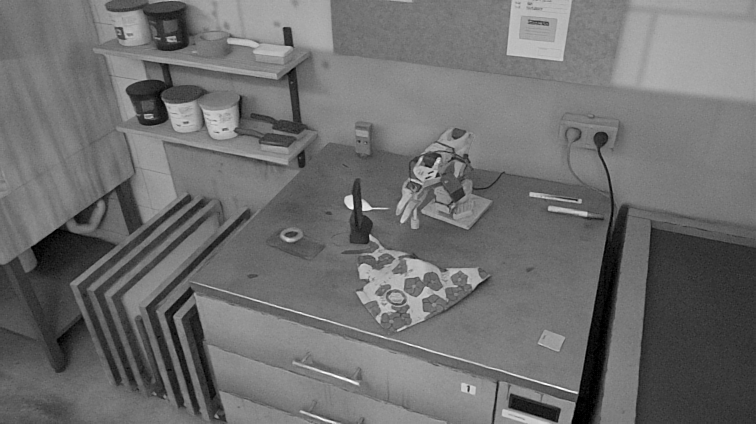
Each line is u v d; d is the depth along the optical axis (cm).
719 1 140.4
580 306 134.6
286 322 138.9
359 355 135.0
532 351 124.1
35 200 209.2
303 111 203.7
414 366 129.7
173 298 193.7
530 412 122.8
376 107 191.7
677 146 161.7
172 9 185.4
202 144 199.4
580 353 123.4
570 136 162.6
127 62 222.3
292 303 137.8
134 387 226.4
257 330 145.0
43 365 243.0
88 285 208.9
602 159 156.9
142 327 208.1
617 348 121.6
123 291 200.1
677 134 160.0
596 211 164.6
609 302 155.6
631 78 157.0
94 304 201.9
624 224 163.7
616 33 151.3
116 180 242.3
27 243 209.7
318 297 139.3
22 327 237.0
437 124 186.5
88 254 274.4
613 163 171.1
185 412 222.5
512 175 181.1
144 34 195.8
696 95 153.1
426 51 173.5
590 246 152.1
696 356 122.4
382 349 130.9
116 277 206.2
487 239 155.6
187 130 205.3
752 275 142.1
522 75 166.3
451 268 143.7
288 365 147.8
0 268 267.7
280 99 204.8
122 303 205.0
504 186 176.2
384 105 190.2
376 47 179.0
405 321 131.2
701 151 160.0
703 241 153.2
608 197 167.5
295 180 182.1
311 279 144.5
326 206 170.1
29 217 208.3
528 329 129.2
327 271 146.8
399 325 130.3
